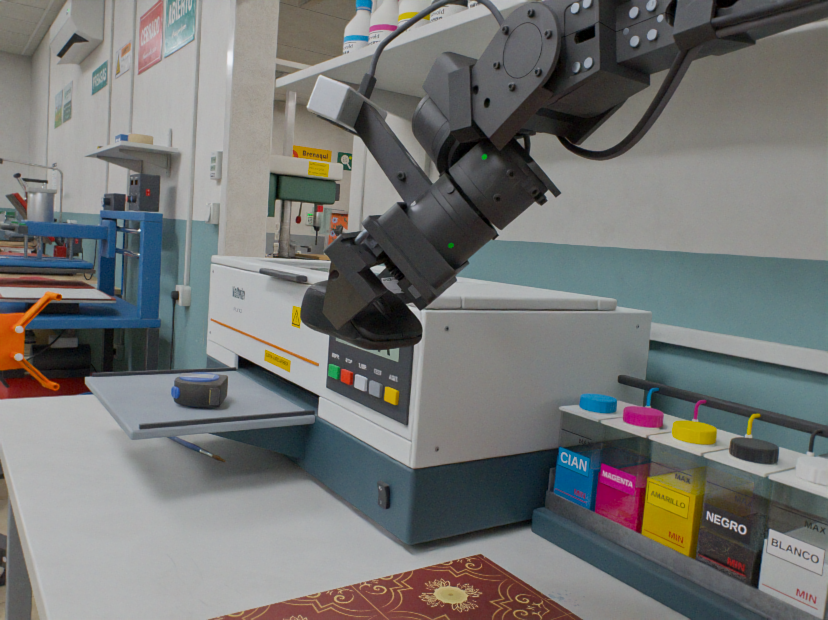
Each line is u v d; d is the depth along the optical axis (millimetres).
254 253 2690
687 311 1006
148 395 1007
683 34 354
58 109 6307
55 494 881
